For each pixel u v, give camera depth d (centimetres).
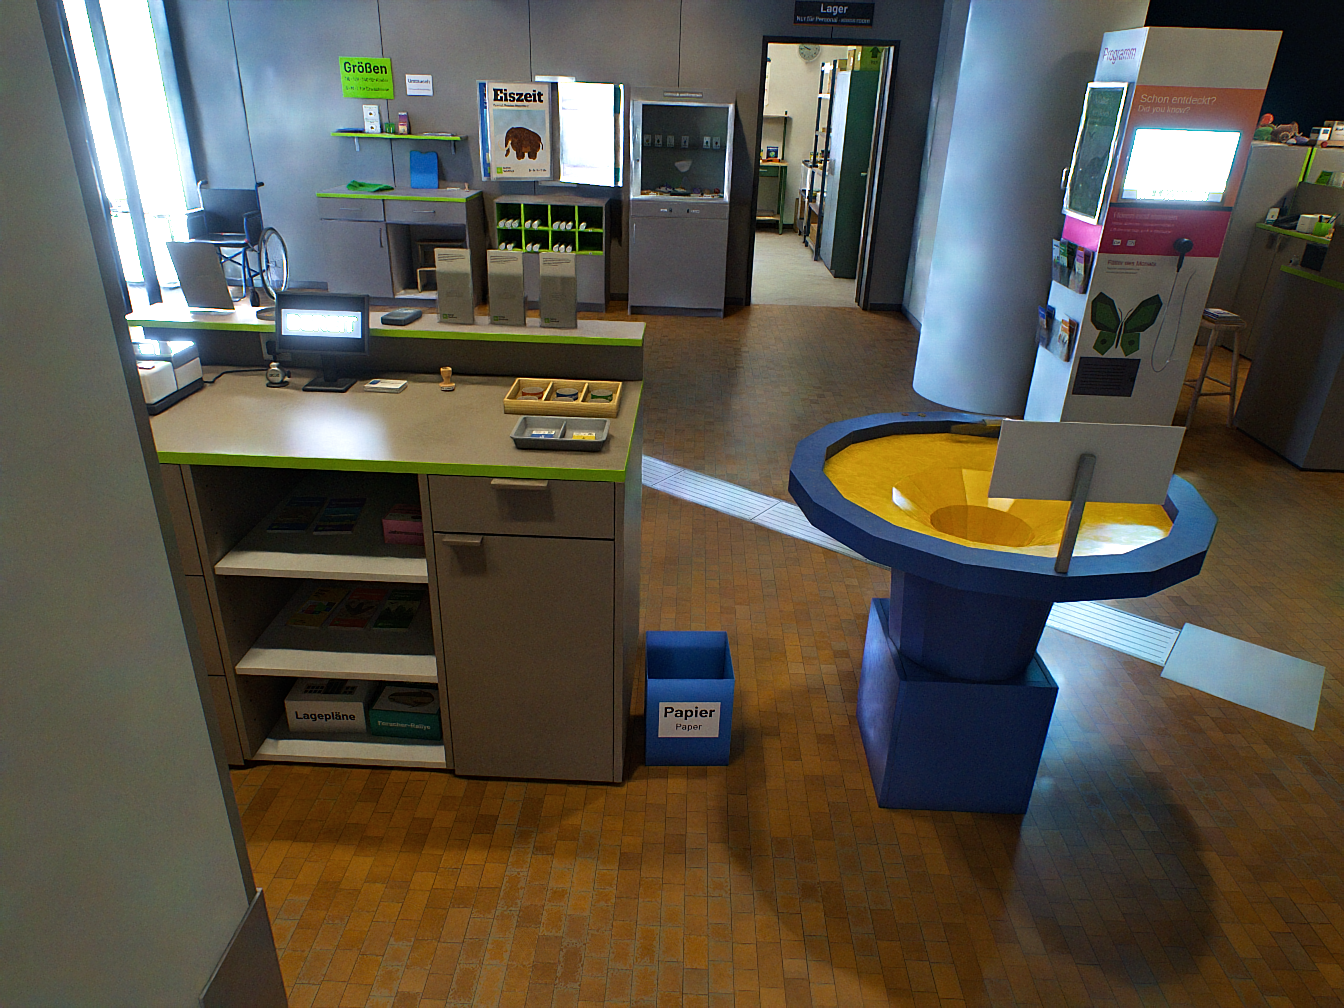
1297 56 1294.0
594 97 711.2
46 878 20.4
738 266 786.0
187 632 25.8
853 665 302.7
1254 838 237.0
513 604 222.4
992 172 498.8
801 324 742.6
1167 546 190.8
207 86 737.5
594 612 222.7
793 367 626.4
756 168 750.5
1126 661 310.1
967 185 512.7
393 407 240.4
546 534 213.9
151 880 24.5
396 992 189.3
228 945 28.8
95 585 21.6
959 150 515.2
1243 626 333.4
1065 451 169.6
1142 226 440.8
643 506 411.7
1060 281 490.8
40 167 19.3
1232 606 346.5
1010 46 473.7
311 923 204.0
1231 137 422.1
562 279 256.5
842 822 237.4
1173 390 475.2
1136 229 441.5
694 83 725.8
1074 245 472.1
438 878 216.6
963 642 220.8
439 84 731.7
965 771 236.5
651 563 362.9
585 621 223.9
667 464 458.0
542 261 254.3
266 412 233.7
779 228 1192.9
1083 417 483.0
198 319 258.1
